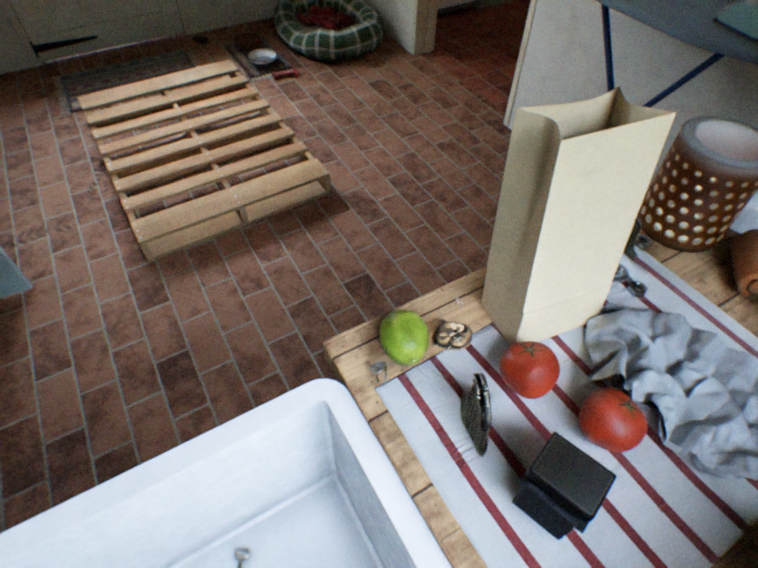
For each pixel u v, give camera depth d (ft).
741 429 1.681
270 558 2.173
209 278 6.069
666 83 5.695
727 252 2.343
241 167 6.929
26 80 9.116
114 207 6.884
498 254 1.862
